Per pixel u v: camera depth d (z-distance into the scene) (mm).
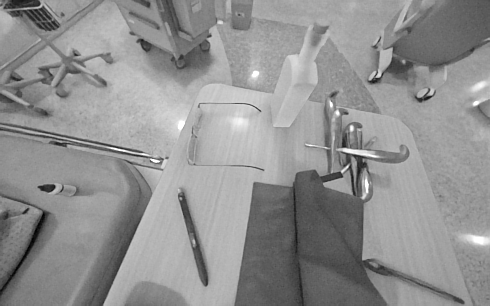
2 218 369
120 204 442
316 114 358
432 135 1442
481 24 1189
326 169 299
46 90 1397
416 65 1911
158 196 259
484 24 1184
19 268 366
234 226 246
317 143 323
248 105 357
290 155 307
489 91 1776
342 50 1955
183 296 206
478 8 1131
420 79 1795
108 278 415
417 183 298
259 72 1678
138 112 1353
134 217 473
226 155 299
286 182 283
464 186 1233
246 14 1846
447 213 1130
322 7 2438
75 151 517
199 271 210
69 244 393
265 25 2103
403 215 269
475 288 940
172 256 224
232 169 287
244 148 308
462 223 1105
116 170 484
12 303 340
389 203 277
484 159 1359
